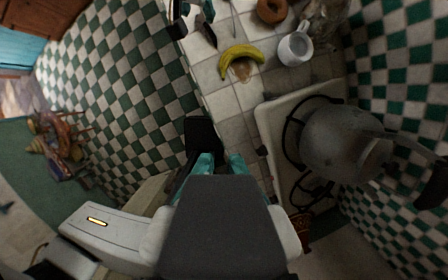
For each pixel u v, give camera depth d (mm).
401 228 171
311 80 310
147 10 769
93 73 940
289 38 209
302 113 279
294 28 255
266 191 468
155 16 803
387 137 91
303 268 380
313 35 220
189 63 293
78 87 972
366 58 209
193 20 248
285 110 276
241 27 259
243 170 108
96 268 114
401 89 149
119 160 1372
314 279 315
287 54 237
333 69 295
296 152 321
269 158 336
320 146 188
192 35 264
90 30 750
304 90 261
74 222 112
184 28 120
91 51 843
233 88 322
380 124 125
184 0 114
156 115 1174
